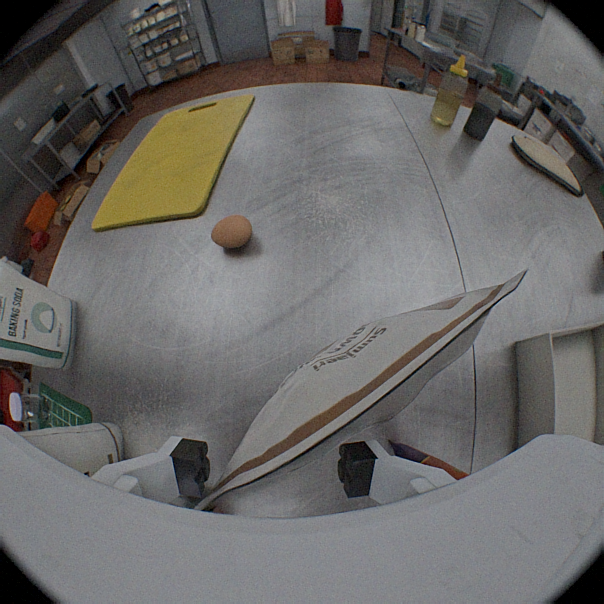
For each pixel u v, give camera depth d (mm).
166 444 66
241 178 353
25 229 1551
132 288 301
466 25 1326
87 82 1547
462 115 435
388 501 59
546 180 355
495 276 275
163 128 441
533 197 330
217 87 2380
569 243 290
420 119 410
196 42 2223
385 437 224
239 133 405
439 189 330
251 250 305
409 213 314
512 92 1660
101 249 334
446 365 87
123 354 269
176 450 64
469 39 1614
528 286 267
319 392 78
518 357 231
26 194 1413
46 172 1662
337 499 203
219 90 2315
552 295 258
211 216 330
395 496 57
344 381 78
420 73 2479
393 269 286
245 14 1869
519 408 212
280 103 445
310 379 88
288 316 274
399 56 2904
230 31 2189
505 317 255
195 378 256
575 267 271
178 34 1931
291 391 90
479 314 61
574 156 921
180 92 2534
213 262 303
